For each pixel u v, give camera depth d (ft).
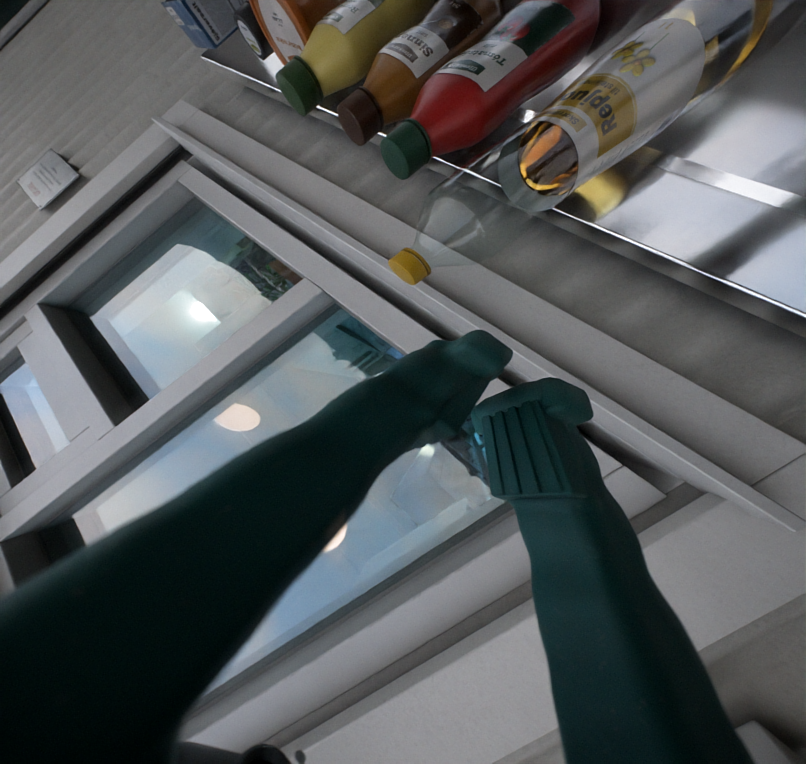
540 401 0.216
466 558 0.888
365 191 1.222
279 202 1.134
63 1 2.549
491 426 0.243
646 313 0.842
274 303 1.255
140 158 1.571
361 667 0.871
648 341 0.866
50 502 1.358
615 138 0.527
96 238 1.711
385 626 0.877
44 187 1.886
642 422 0.655
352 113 0.725
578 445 0.204
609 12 0.585
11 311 1.786
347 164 1.274
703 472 0.610
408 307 1.330
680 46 0.465
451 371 0.186
